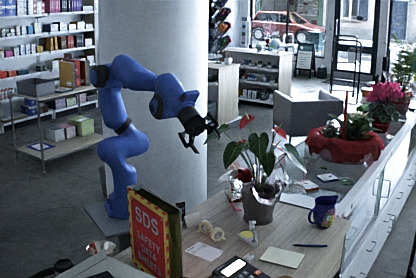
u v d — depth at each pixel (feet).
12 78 20.437
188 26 10.942
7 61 21.170
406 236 11.916
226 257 5.471
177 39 10.826
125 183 6.587
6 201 13.398
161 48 10.714
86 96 24.868
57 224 12.222
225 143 19.801
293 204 6.954
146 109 11.043
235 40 40.129
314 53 36.601
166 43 10.723
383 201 10.612
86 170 16.293
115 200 6.672
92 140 18.084
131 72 5.953
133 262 5.255
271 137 20.781
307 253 5.573
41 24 22.587
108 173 12.150
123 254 5.446
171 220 4.488
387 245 11.485
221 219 6.453
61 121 22.643
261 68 26.308
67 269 4.235
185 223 6.264
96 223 6.508
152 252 4.805
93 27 24.576
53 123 22.247
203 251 5.591
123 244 6.871
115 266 4.105
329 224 6.146
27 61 22.232
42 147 15.666
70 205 13.443
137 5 10.388
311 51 36.329
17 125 21.163
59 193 14.242
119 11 10.543
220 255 5.514
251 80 27.038
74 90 16.844
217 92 21.632
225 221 6.396
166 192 11.710
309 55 36.429
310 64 36.408
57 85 17.785
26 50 20.947
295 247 5.718
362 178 7.976
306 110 17.574
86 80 17.881
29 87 15.607
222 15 12.294
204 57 11.761
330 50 36.379
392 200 11.016
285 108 18.039
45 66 22.120
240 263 5.010
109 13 10.729
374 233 9.548
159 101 5.489
